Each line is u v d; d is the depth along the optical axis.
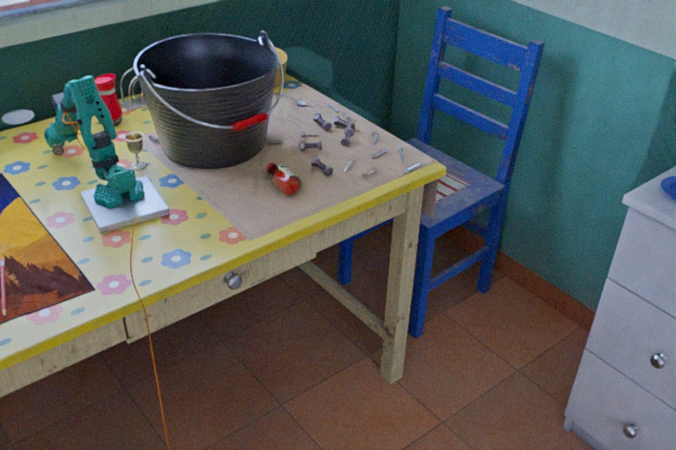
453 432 2.058
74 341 1.366
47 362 1.349
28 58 1.850
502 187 2.267
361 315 2.206
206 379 2.193
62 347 1.355
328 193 1.669
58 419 2.056
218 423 2.061
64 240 1.499
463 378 2.225
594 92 2.081
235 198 1.642
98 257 1.457
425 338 2.361
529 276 2.535
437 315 2.452
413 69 2.645
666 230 1.570
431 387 2.192
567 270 2.397
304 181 1.708
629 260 1.673
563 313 2.468
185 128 1.649
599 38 2.009
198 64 1.860
